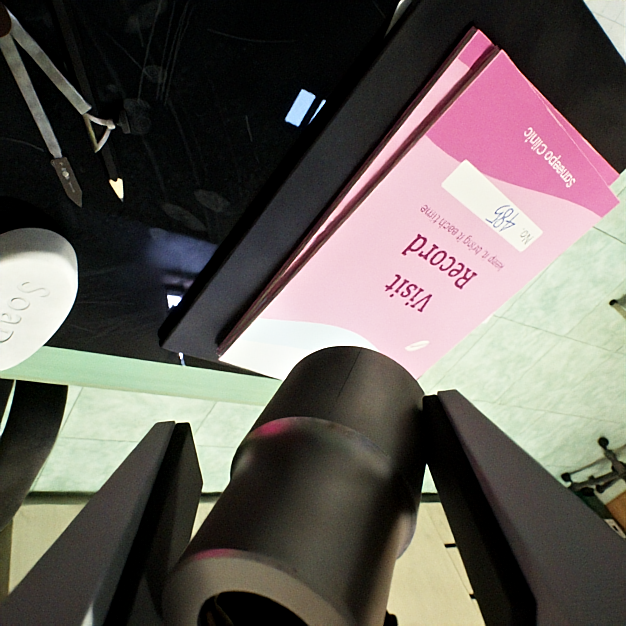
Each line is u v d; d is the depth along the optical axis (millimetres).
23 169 270
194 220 321
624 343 2264
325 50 276
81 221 299
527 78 315
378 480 58
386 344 428
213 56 262
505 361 2059
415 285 390
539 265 419
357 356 74
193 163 296
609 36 321
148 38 248
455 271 393
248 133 294
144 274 336
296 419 61
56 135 264
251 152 302
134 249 322
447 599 2206
